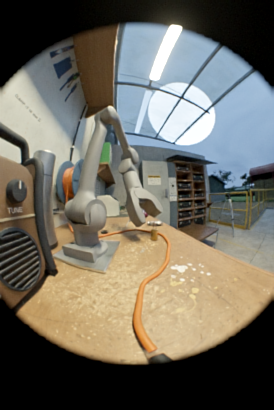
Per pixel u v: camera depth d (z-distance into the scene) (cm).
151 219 61.7
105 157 102.4
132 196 31.3
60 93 21.0
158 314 5.2
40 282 5.9
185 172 244.4
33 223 8.7
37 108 13.4
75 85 28.3
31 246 6.9
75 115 45.9
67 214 20.2
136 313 5.2
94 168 22.9
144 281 11.4
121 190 251.1
